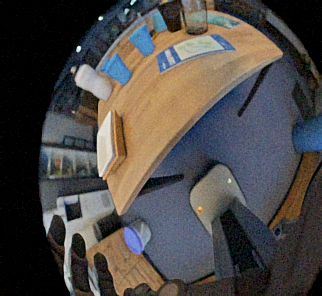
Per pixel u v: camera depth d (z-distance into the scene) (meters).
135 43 0.104
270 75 0.618
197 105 0.142
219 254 0.309
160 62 0.152
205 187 0.627
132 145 0.170
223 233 0.411
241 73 0.122
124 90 0.185
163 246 0.973
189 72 0.144
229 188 0.595
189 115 0.145
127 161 0.173
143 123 0.164
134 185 0.169
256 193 0.762
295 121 0.554
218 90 0.134
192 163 0.891
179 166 0.917
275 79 0.597
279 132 0.669
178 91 0.149
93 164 0.920
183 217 0.915
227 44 0.116
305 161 0.421
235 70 0.124
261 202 0.747
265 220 0.728
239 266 0.189
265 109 0.706
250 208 0.776
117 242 0.711
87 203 0.625
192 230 0.898
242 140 0.790
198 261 0.887
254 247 0.197
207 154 0.862
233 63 0.123
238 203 0.511
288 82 0.489
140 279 0.645
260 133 0.740
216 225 0.533
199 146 0.876
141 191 0.267
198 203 0.638
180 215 0.921
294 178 0.601
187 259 0.914
